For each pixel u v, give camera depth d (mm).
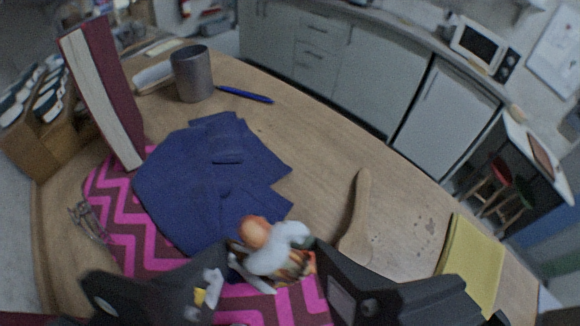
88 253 185
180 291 57
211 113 362
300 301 193
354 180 295
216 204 238
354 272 77
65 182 242
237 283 200
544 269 734
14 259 100
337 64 1457
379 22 1007
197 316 60
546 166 607
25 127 159
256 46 1923
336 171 303
